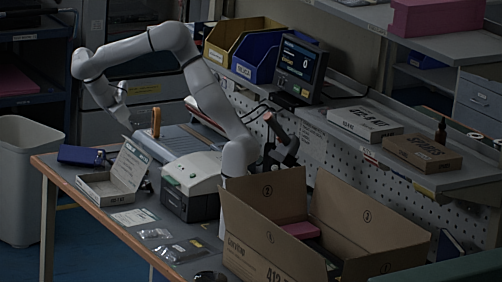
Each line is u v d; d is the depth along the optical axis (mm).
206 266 3823
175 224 4090
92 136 6370
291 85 3969
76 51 4058
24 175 5617
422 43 3402
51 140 5831
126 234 3987
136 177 4238
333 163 4259
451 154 3525
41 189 5717
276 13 4541
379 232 3697
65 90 6194
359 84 4100
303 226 3929
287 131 4464
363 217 3753
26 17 6030
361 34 4150
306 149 4378
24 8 6012
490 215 3618
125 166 4311
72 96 6356
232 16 4771
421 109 4223
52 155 4558
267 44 4241
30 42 6711
